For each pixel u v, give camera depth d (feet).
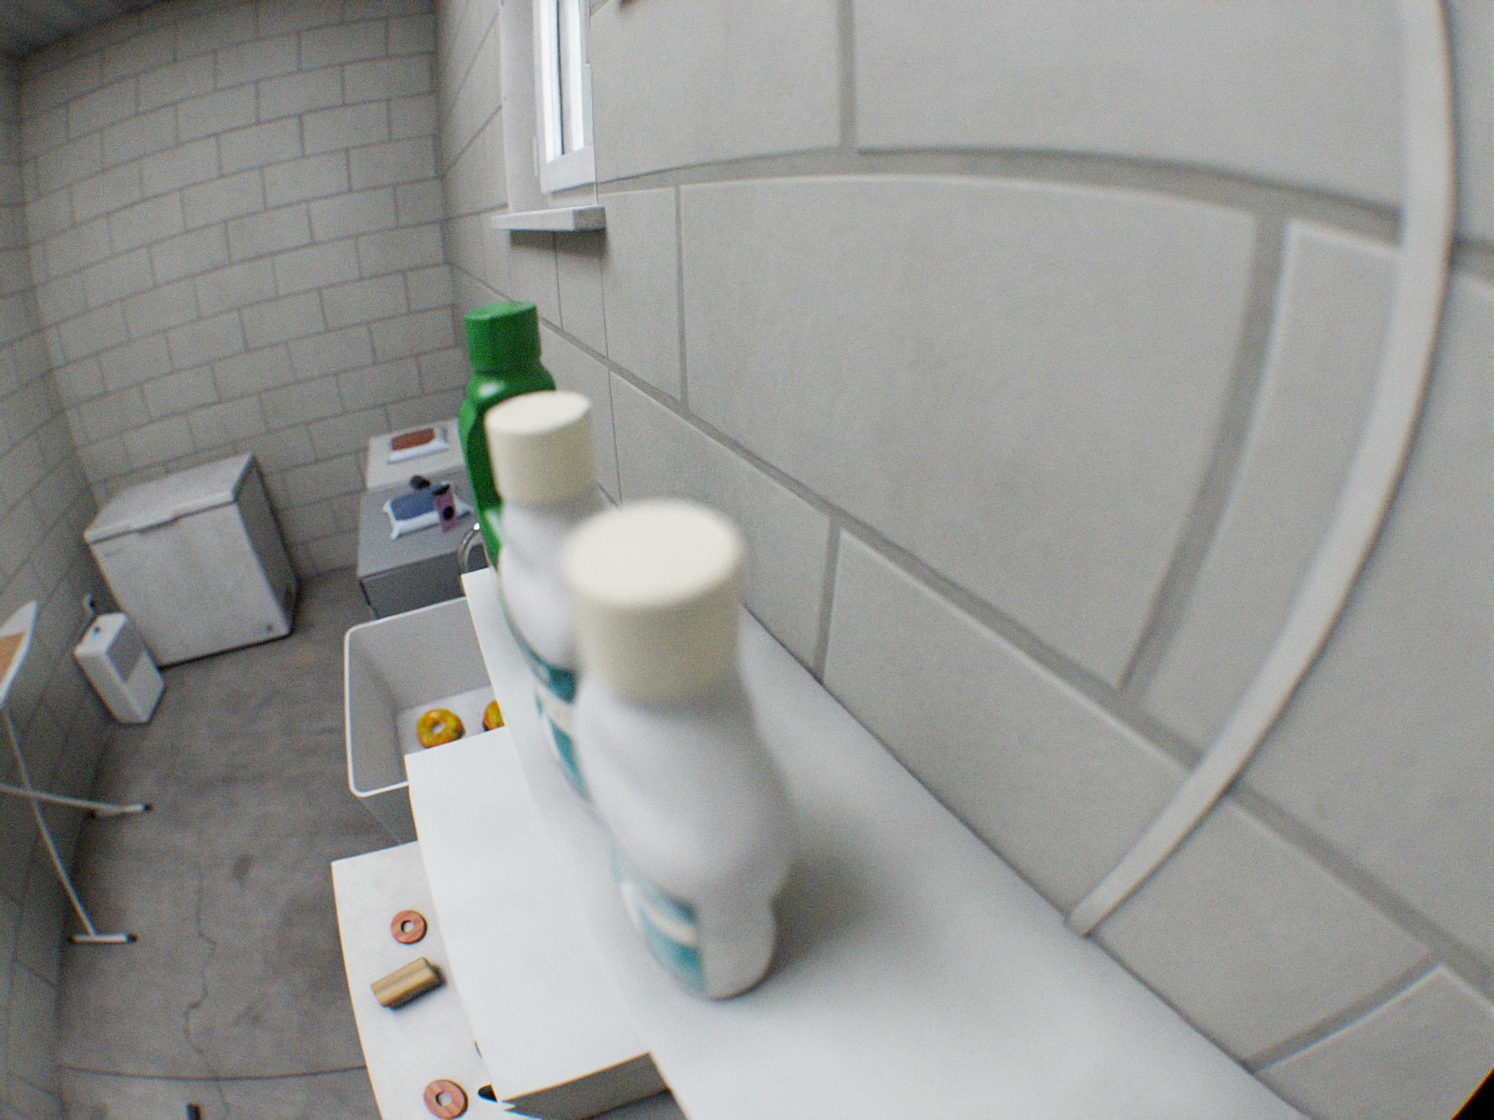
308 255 7.752
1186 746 0.608
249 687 6.876
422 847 1.592
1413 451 0.306
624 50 1.648
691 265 1.612
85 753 4.613
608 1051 1.033
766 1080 0.610
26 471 4.803
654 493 2.314
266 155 6.752
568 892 1.501
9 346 4.448
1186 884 0.579
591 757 0.631
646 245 1.857
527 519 0.878
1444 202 0.202
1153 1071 0.443
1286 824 0.442
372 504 6.370
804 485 1.375
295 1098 2.170
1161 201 0.524
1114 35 0.484
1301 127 0.333
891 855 1.012
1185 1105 0.348
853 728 1.340
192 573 6.744
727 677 0.567
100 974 2.264
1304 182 0.354
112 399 6.574
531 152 3.648
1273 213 0.404
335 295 8.227
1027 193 0.691
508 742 2.057
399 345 9.095
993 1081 0.538
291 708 6.650
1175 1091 0.385
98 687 5.186
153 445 7.245
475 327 1.317
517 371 1.381
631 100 1.693
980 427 0.882
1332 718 0.400
